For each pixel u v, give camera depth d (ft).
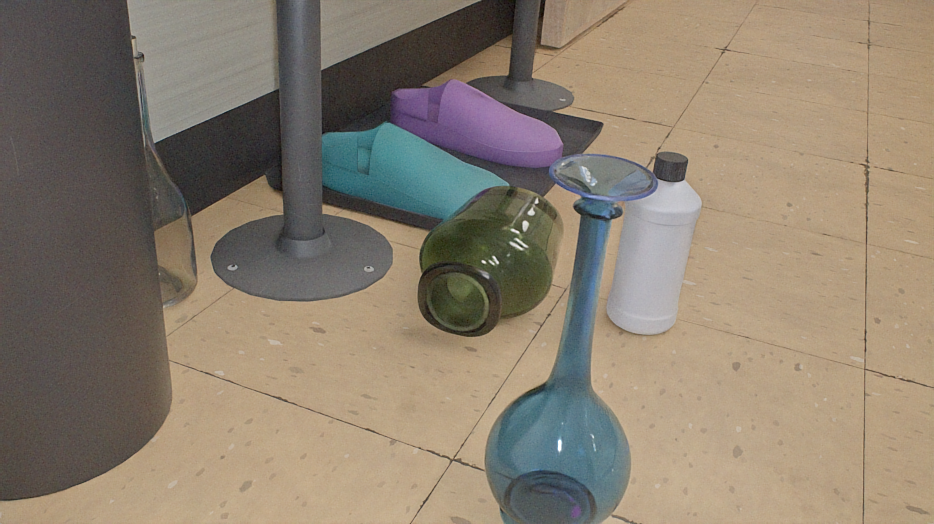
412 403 2.394
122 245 1.899
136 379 2.059
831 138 4.691
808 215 3.745
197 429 2.235
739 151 4.402
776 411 2.483
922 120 5.107
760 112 5.014
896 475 2.274
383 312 2.800
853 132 4.811
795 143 4.574
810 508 2.140
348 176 3.510
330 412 2.334
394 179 3.401
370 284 2.938
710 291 3.081
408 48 4.771
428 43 5.002
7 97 1.572
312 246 3.001
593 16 6.466
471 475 2.157
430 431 2.295
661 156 2.587
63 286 1.796
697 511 2.103
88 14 1.650
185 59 3.103
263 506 2.015
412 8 4.715
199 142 3.279
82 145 1.719
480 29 5.718
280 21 2.652
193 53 3.135
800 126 4.837
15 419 1.870
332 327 2.701
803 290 3.139
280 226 3.224
